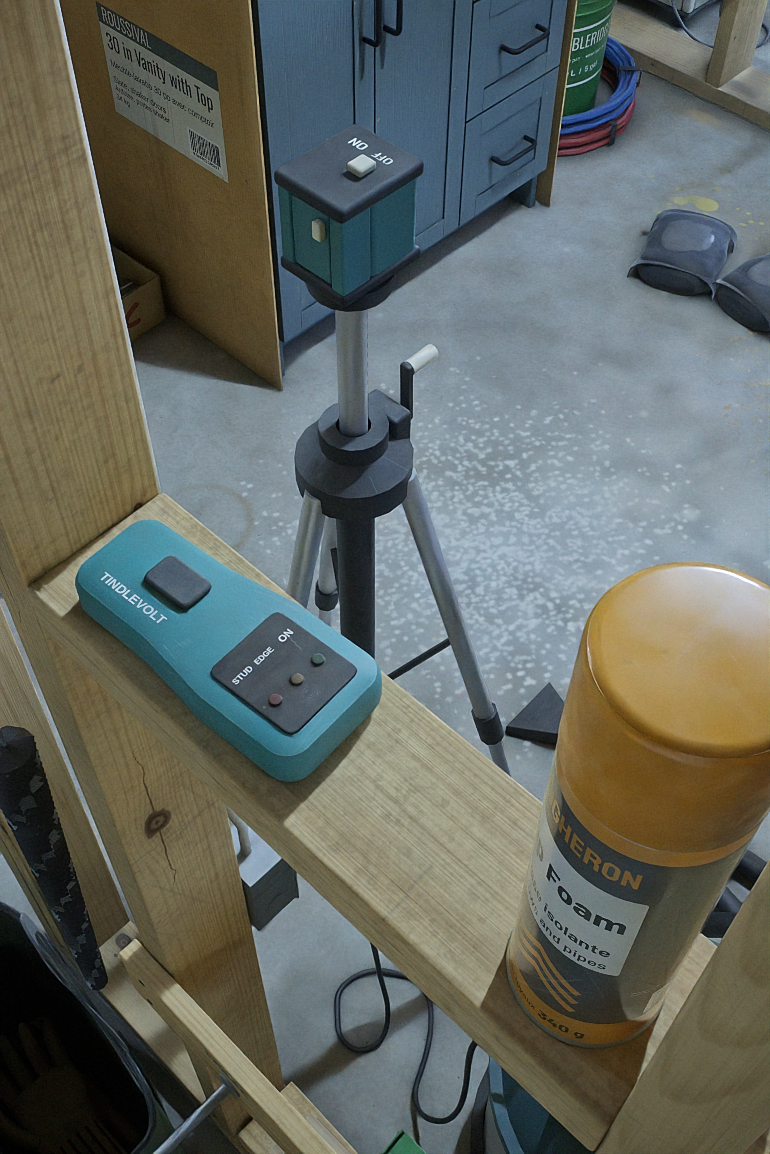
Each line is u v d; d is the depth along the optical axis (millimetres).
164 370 2408
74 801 1404
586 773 342
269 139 1964
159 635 571
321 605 1478
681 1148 422
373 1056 1631
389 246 882
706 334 2475
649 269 2535
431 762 563
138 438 622
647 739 310
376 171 844
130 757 801
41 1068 1534
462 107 2290
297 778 549
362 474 1047
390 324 2490
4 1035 1575
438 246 2638
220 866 1011
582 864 376
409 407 1091
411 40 2084
